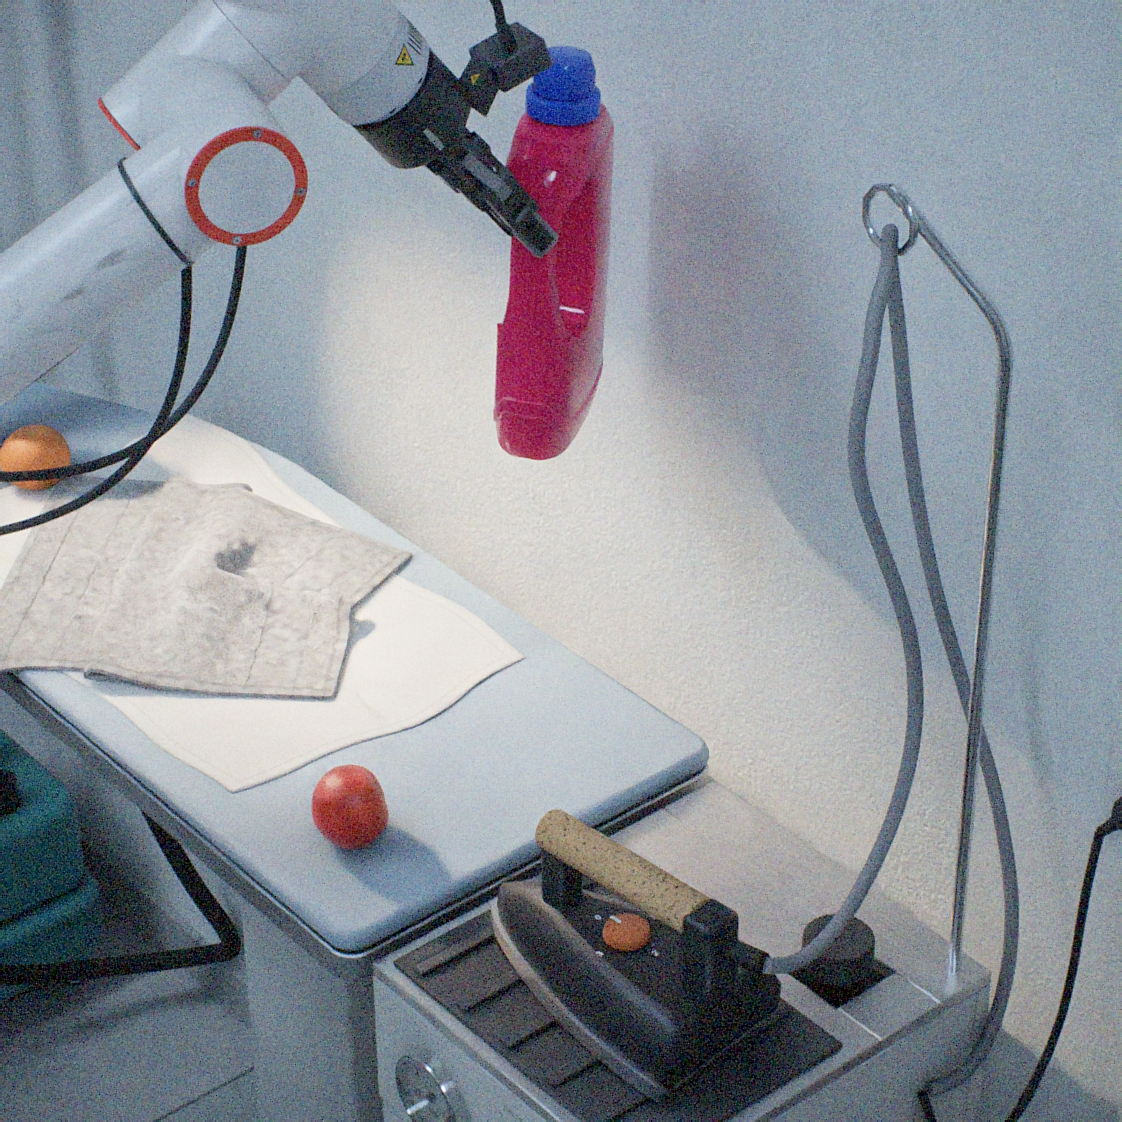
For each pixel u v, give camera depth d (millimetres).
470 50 2016
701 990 1969
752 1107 1990
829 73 2035
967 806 2027
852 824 2321
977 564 2093
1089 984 2159
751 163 2135
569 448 2450
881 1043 2049
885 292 1821
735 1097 1993
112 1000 3406
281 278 2728
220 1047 3337
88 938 3352
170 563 2515
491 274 2451
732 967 1975
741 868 2209
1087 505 1983
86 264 1807
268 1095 2601
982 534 2077
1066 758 2091
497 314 2465
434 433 2611
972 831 2043
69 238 1809
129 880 3484
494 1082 2035
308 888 2160
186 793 2259
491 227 2427
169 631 2419
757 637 2334
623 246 2293
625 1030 1984
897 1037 2059
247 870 2196
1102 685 2034
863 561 2194
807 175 2091
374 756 2299
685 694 2442
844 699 2272
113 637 2407
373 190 2550
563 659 2411
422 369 2589
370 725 2332
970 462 2061
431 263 2518
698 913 1955
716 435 2283
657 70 2183
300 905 2149
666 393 2316
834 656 2263
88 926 3345
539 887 2084
